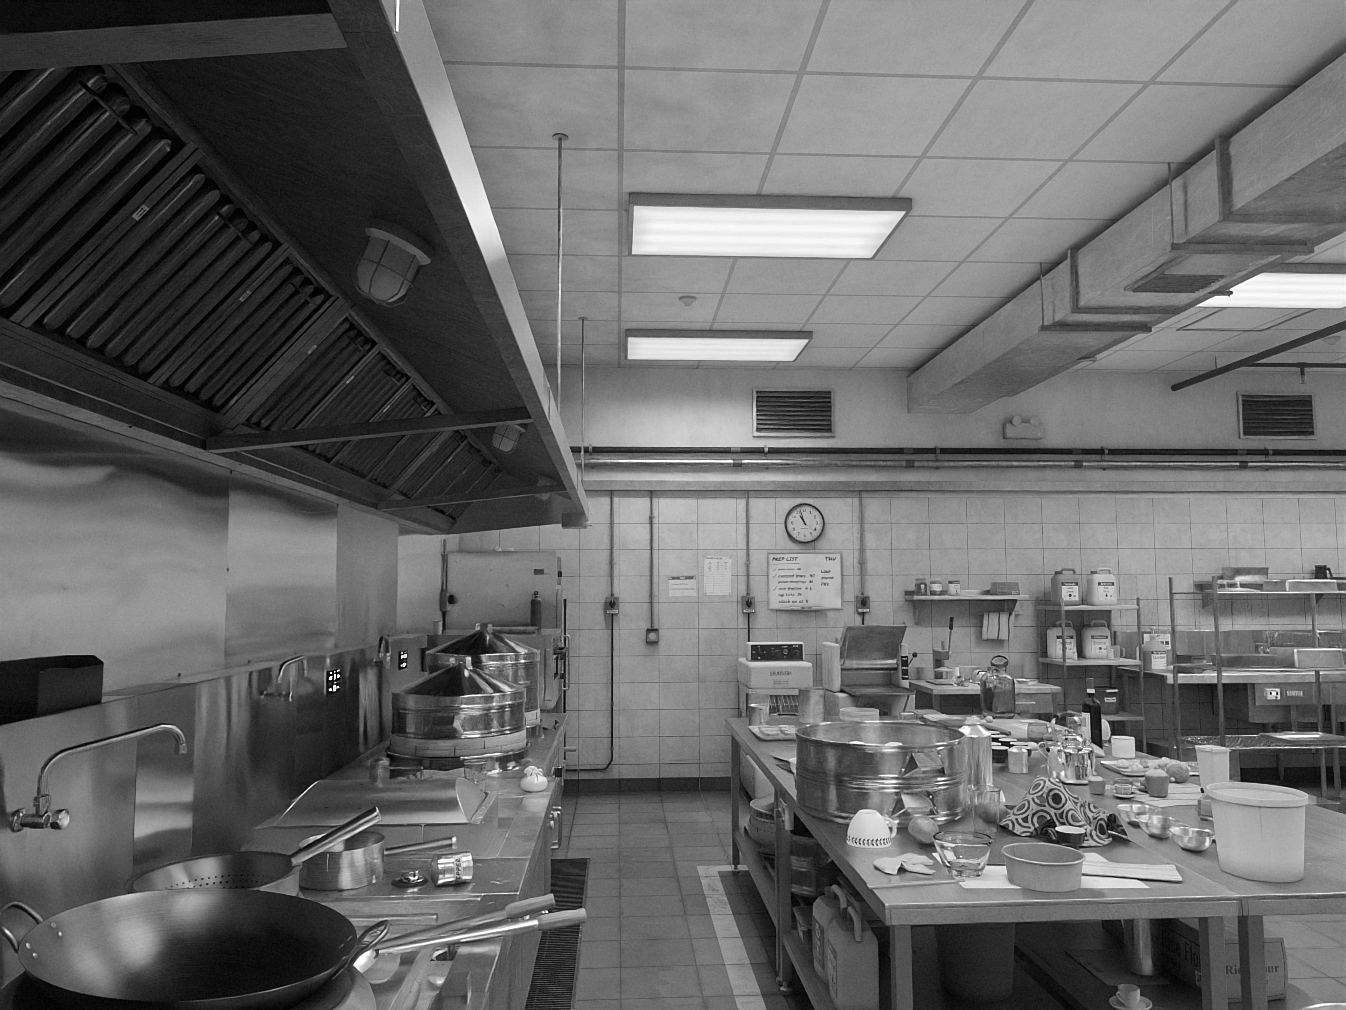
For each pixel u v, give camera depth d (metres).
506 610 6.614
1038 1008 2.921
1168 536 7.634
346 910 2.130
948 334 6.548
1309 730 7.572
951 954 3.008
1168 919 3.197
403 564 5.383
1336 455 7.738
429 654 4.444
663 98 3.402
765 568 7.416
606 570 7.340
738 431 7.493
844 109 3.486
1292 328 6.439
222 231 1.998
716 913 4.467
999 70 3.230
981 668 7.427
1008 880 2.263
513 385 2.852
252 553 3.156
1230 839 2.297
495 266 1.506
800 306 5.889
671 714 7.279
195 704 2.464
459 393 3.499
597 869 5.187
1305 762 7.548
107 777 2.037
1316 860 2.419
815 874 3.846
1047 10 2.897
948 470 7.569
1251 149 3.468
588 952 3.990
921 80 3.290
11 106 1.383
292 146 1.503
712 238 4.603
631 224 4.422
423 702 3.647
